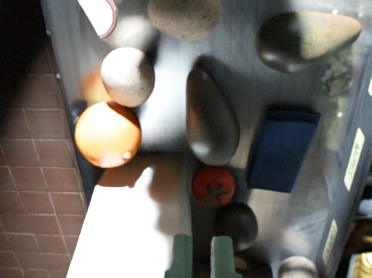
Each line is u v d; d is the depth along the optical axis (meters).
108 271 0.409
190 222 0.567
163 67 0.475
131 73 0.415
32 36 1.449
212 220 0.620
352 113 0.495
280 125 0.485
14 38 1.456
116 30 0.452
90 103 0.510
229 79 0.478
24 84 1.567
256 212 0.604
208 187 0.521
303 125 0.482
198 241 0.651
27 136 1.716
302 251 0.651
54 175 1.838
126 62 0.414
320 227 0.616
